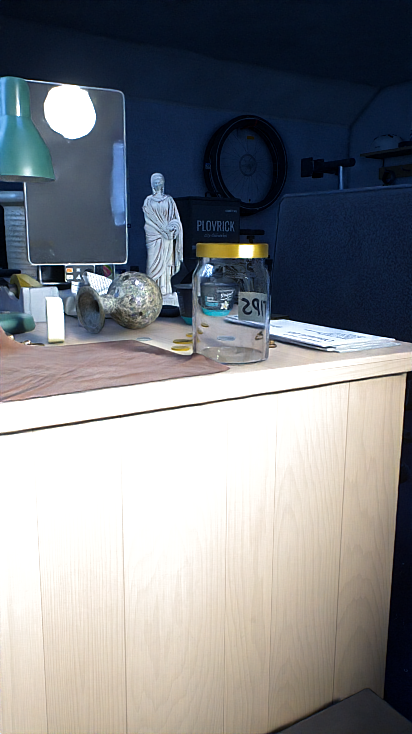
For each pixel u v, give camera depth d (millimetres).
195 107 4442
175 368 633
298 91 4644
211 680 684
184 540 631
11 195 1566
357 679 821
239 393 622
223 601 673
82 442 552
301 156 5011
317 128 5046
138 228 4376
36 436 528
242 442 648
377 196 1222
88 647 593
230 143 4645
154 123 4301
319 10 3269
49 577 558
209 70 4191
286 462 686
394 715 717
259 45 3850
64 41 3650
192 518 631
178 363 659
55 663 577
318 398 694
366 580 795
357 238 1265
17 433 519
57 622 571
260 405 652
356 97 4914
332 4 3187
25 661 561
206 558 650
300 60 4163
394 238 1188
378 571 805
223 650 686
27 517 537
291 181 5003
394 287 1194
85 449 555
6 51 3590
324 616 765
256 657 715
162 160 4381
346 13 3311
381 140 4685
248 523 672
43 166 853
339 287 1309
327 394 701
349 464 740
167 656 646
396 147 4648
